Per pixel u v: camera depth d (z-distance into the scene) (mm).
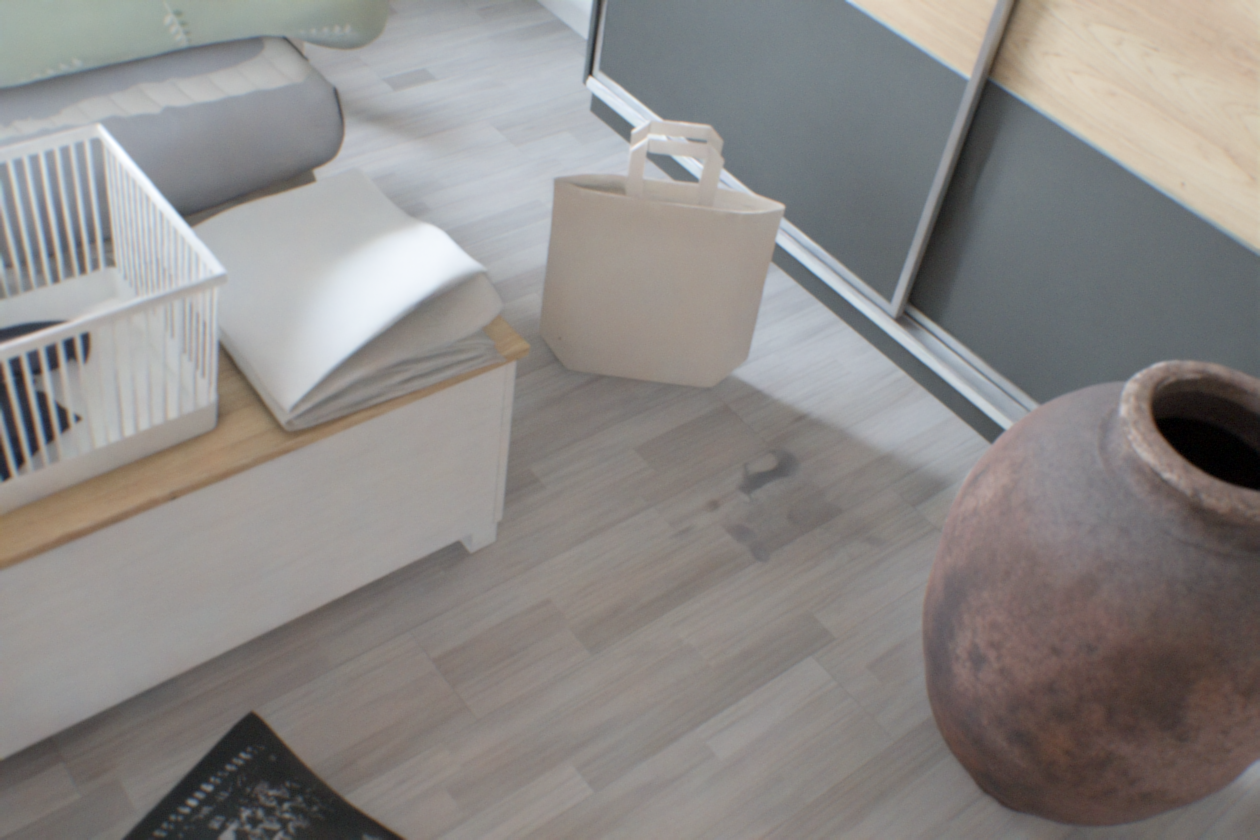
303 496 1776
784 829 1875
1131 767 1554
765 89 2622
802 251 2701
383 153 2917
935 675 1743
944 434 2518
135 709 1866
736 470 2372
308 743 1867
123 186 1786
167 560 1682
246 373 1718
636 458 2358
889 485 2399
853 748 1988
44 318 1741
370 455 1812
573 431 2385
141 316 1746
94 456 1544
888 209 2477
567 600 2112
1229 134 1926
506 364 1881
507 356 1829
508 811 1836
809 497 2349
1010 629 1552
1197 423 1762
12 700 1661
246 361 1700
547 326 2453
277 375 1651
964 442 2509
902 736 2016
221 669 1932
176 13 1767
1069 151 2157
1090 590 1477
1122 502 1492
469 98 3126
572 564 2166
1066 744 1571
